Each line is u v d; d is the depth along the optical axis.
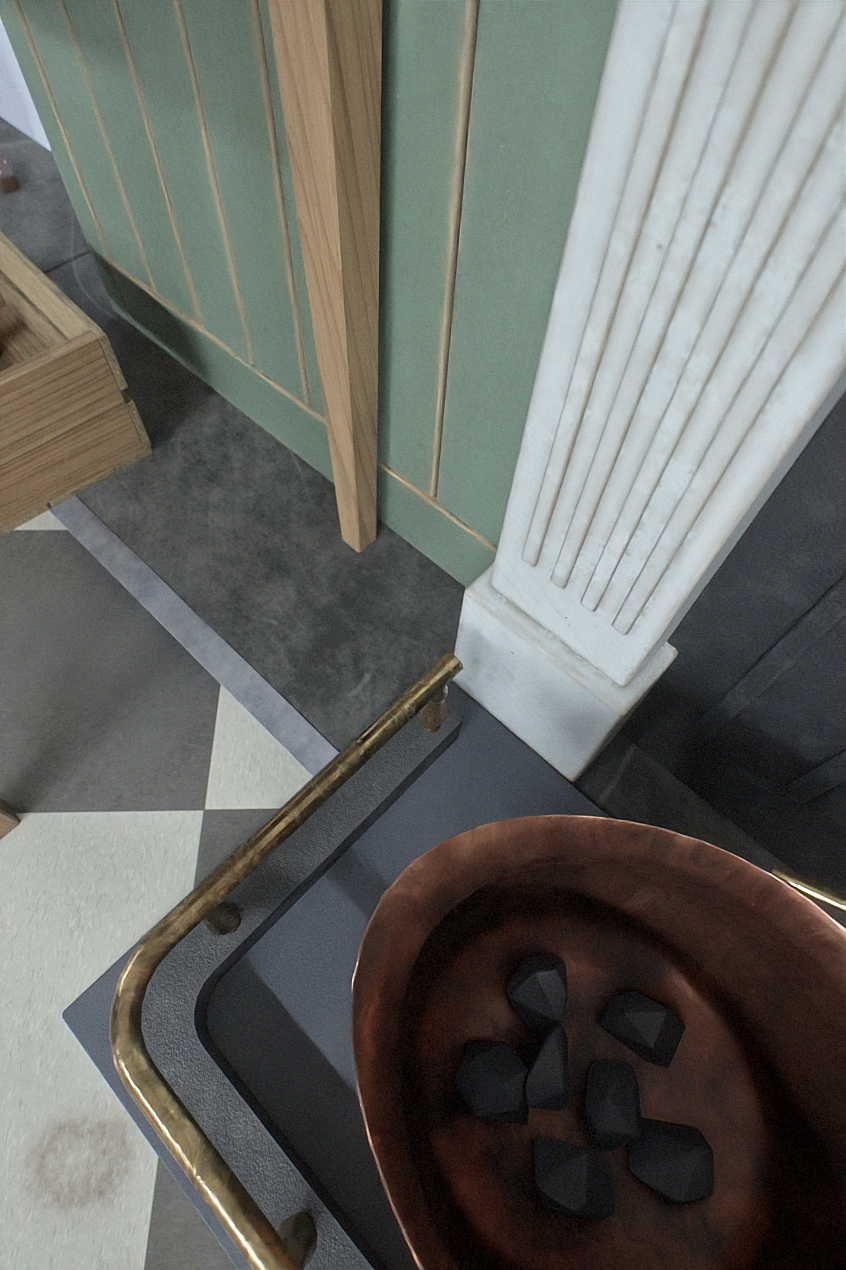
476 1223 0.415
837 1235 0.376
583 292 0.310
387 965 0.345
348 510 0.693
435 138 0.407
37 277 0.715
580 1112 0.465
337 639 0.690
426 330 0.518
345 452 0.618
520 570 0.489
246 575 0.726
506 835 0.371
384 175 0.452
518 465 0.418
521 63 0.344
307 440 0.769
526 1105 0.448
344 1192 0.469
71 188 0.791
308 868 0.536
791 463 0.345
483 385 0.512
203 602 0.708
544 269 0.410
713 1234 0.421
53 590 0.711
